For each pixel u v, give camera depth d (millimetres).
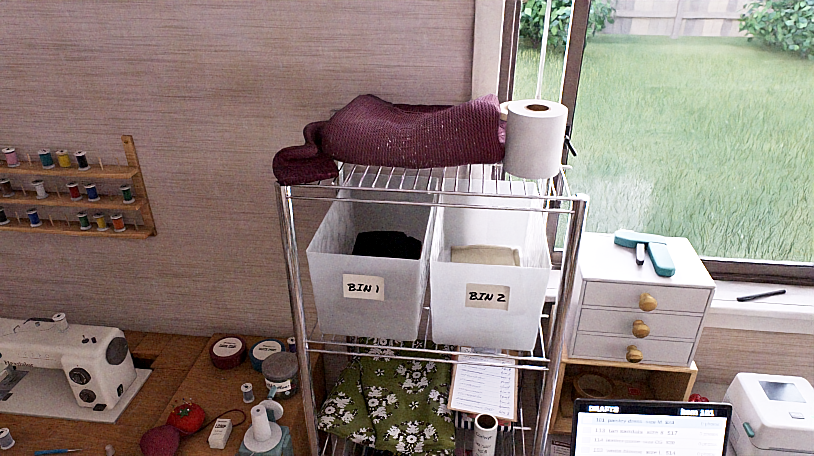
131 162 1372
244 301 1564
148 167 1387
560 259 1489
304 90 1243
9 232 1541
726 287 1425
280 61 1217
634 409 1148
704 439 1154
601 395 1419
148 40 1229
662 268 1119
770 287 1425
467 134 899
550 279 1456
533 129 866
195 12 1187
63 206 1476
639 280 1118
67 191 1451
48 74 1296
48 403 1404
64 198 1417
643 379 1475
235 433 1299
